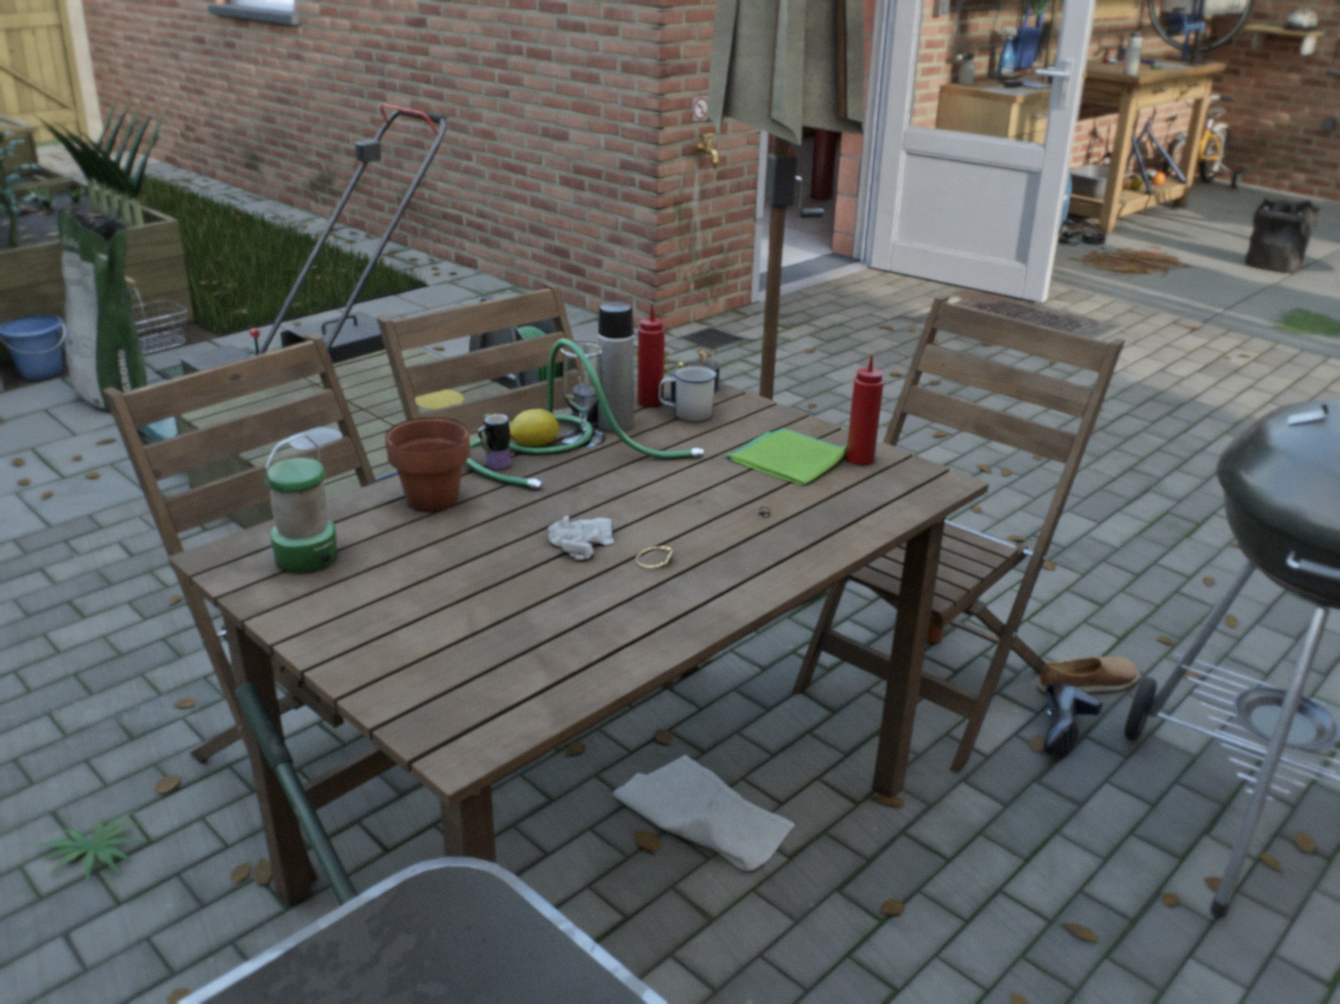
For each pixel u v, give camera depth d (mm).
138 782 2400
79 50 8303
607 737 2578
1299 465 1898
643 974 2009
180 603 3015
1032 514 3572
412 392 2446
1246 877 2231
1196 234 6785
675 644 1628
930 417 2626
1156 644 2947
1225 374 4704
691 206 4862
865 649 2656
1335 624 3039
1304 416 1972
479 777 1373
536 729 1455
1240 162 8177
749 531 1923
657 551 1858
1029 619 3051
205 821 2311
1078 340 2455
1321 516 1849
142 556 3221
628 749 2547
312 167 6562
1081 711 2627
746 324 5095
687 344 4847
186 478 3658
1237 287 5825
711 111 2596
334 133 6285
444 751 1413
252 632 1634
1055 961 2043
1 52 7967
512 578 1785
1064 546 3395
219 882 2163
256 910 2107
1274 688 2332
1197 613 3083
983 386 2564
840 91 2547
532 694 1520
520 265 5475
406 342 2448
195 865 2206
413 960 1411
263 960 1282
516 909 1389
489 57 5159
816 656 2738
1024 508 3602
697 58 4591
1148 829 2344
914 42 5341
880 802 2407
